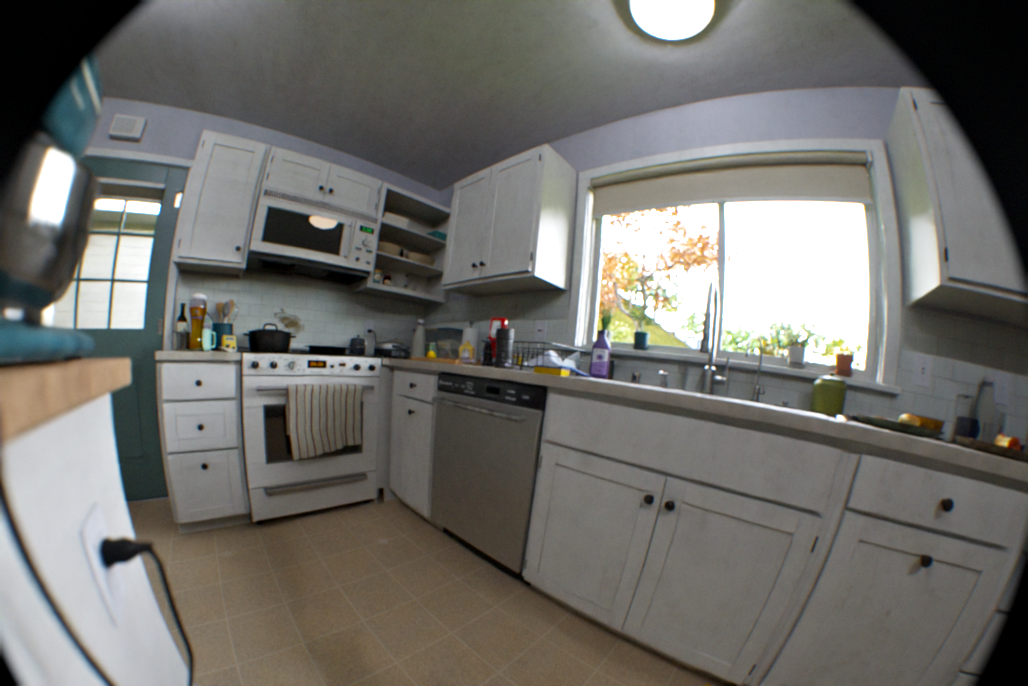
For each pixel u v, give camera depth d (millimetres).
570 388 1016
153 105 811
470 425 1369
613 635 1022
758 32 534
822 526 553
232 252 1279
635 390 869
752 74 745
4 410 61
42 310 145
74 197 124
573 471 1049
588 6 668
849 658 441
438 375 1501
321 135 1554
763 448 650
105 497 224
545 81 1139
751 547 669
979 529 249
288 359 1399
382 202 1839
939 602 299
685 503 799
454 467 1460
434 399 1435
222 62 754
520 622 1086
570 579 1068
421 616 1063
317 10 641
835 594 502
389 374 1872
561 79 1111
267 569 1127
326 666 759
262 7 543
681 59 817
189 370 1070
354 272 1799
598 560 991
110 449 256
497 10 736
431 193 2396
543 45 909
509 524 1245
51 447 126
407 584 1236
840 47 397
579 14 714
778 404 1035
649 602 858
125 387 1181
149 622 262
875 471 455
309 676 706
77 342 171
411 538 1605
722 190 1081
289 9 597
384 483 1971
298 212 1427
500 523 1279
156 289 1213
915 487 382
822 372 933
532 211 1422
